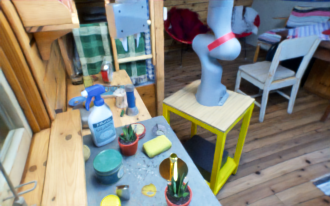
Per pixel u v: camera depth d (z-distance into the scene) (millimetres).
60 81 1196
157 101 1870
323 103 2401
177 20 3469
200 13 3845
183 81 2941
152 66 1765
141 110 1136
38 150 646
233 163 1522
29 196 520
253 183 1550
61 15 724
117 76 1505
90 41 1412
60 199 508
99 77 1496
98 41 1448
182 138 1960
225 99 1237
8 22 582
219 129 1033
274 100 2474
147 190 642
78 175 564
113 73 1549
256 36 4049
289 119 2170
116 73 1548
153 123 914
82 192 521
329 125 2087
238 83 2345
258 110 2313
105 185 658
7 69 588
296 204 1428
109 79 1354
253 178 1585
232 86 2781
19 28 611
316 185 1541
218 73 1101
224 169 1480
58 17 724
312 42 1868
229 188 1518
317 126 2074
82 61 1470
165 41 3868
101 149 792
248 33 3382
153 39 1505
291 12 3134
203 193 631
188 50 4023
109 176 637
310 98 2493
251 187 1527
